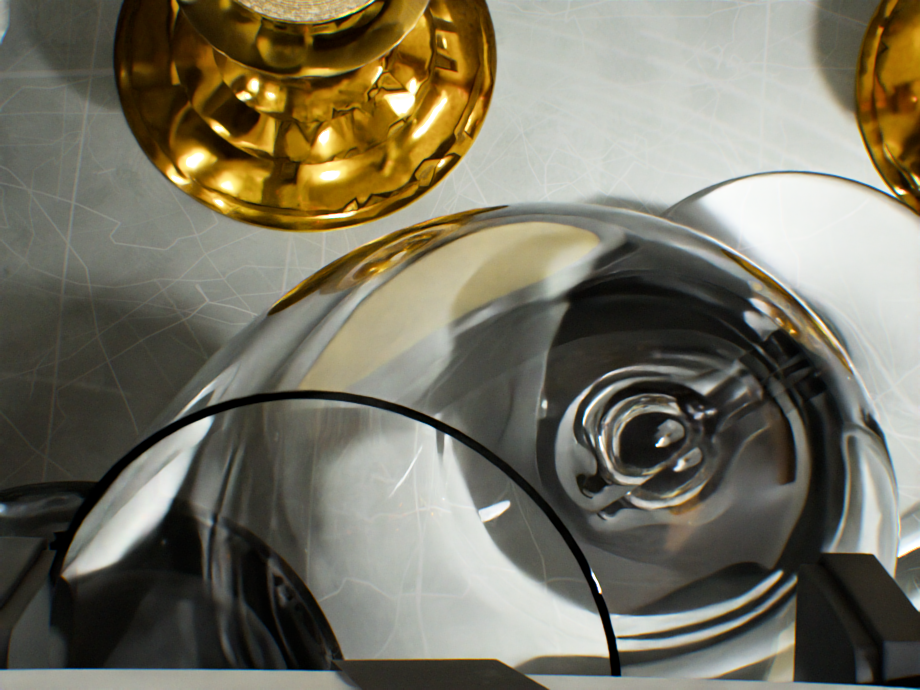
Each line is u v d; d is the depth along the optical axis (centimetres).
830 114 52.2
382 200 51.2
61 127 51.5
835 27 52.4
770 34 52.4
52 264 51.1
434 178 51.5
